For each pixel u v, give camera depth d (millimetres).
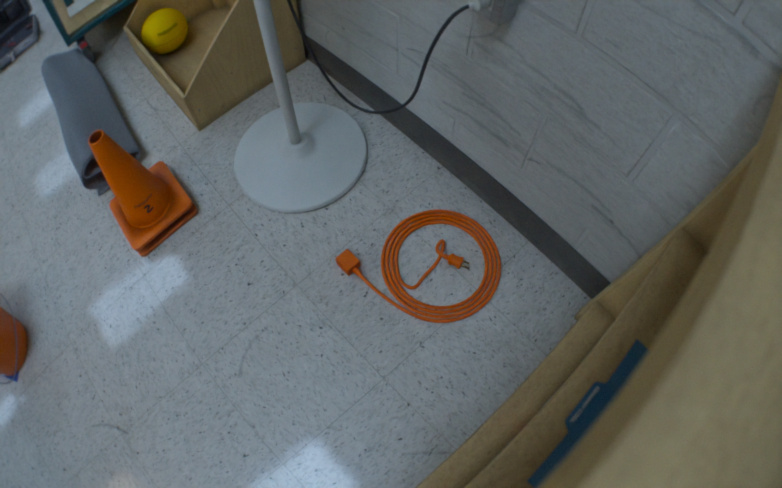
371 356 1023
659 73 558
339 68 1319
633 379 159
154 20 1283
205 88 1184
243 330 1040
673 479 115
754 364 131
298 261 1117
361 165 1213
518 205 1099
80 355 987
